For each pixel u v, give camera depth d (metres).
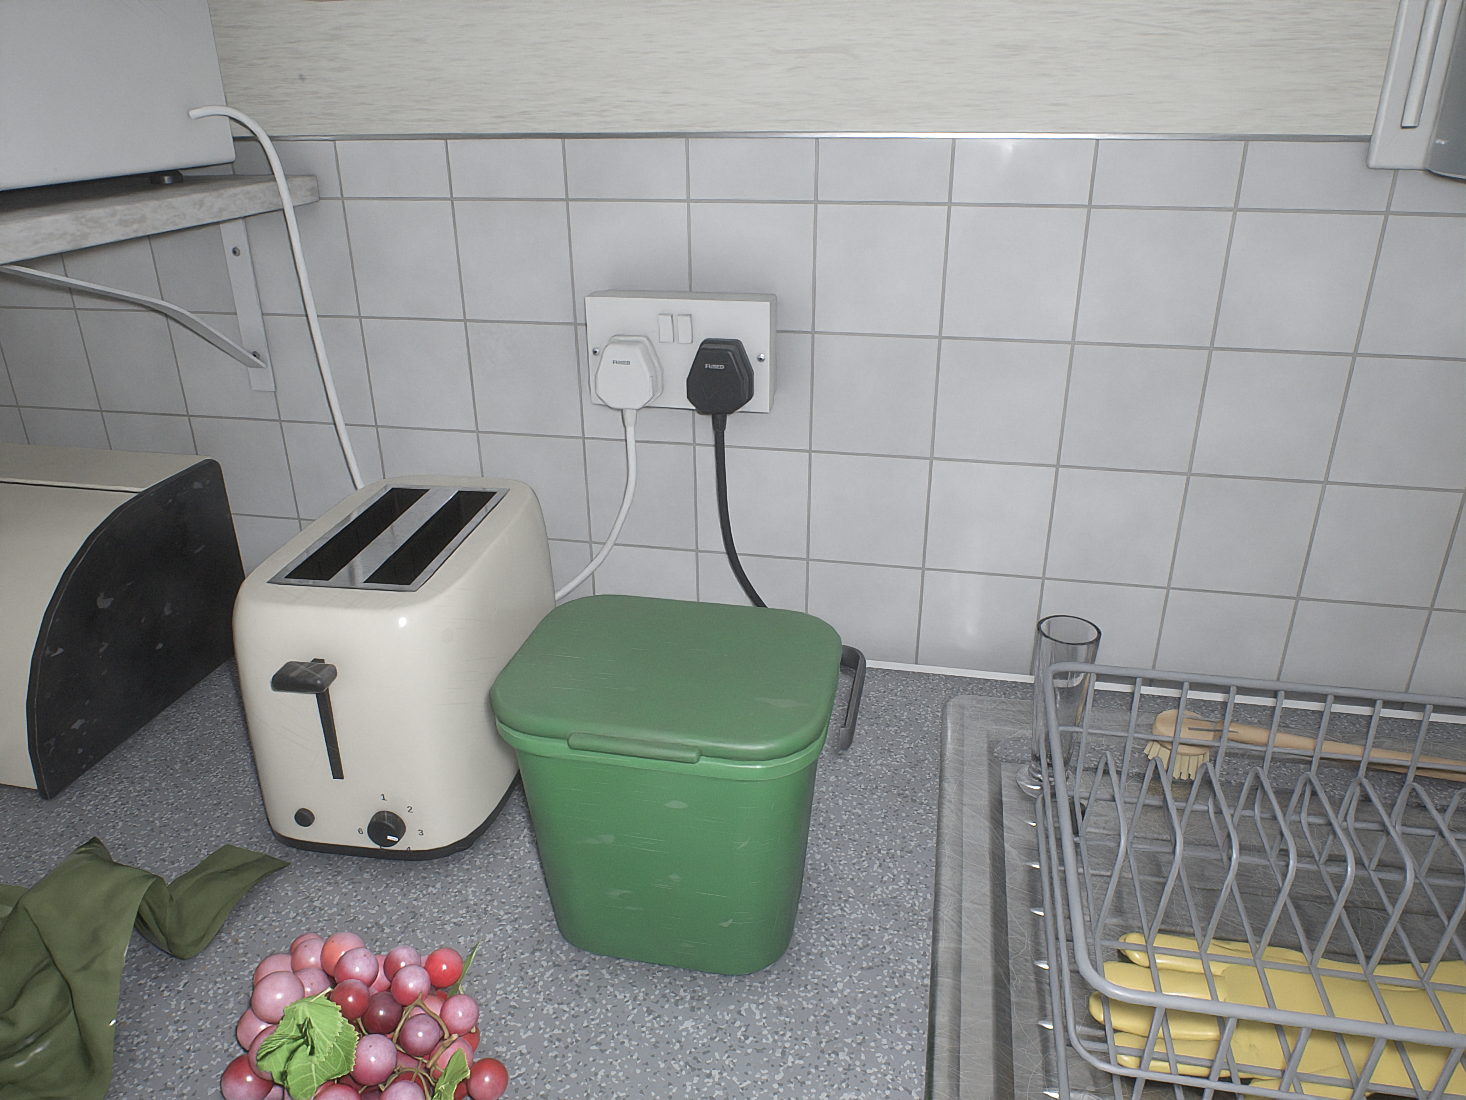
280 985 0.512
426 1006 0.502
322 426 0.958
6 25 0.619
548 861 0.604
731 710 0.545
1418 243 0.710
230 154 0.826
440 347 0.900
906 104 0.753
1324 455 0.781
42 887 0.573
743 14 0.751
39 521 0.820
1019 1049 0.567
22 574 0.783
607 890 0.596
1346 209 0.712
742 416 0.867
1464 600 0.802
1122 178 0.734
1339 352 0.750
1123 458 0.814
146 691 0.856
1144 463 0.812
